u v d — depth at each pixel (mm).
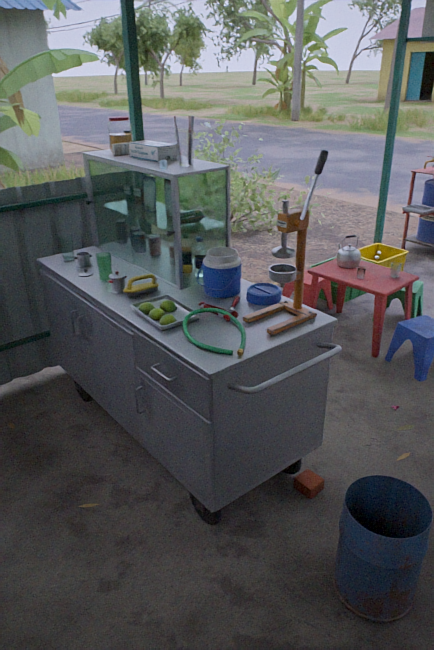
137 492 2410
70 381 3275
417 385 3166
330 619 1839
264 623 1831
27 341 3132
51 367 3433
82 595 1941
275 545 2130
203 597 1926
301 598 1915
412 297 3753
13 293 3007
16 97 5148
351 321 3966
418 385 3166
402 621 1827
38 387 3220
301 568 2030
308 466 2546
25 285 3040
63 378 3309
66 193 3001
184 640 1781
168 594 1939
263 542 2145
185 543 2147
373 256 4854
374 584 1748
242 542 2147
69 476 2512
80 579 2002
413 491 1846
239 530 2203
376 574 1725
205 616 1858
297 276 2013
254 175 5636
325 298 4306
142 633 1806
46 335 3198
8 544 2155
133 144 2484
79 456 2641
